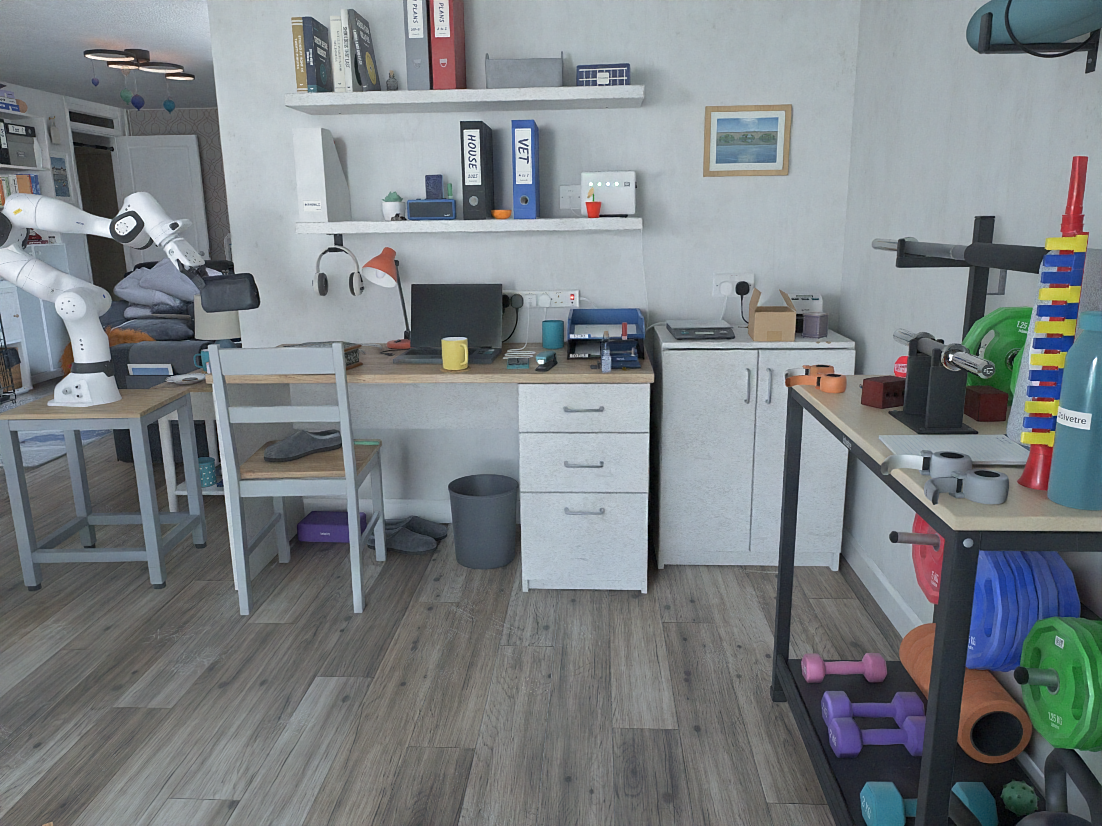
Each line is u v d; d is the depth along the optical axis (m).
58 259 6.557
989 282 1.894
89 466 4.193
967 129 2.007
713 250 3.046
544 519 2.636
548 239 3.072
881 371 2.615
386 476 3.330
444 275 3.126
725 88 2.913
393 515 3.352
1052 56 1.436
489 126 2.990
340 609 2.617
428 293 2.936
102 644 2.422
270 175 3.076
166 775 1.845
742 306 3.041
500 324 2.909
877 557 2.653
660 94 2.930
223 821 1.701
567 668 2.257
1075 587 1.411
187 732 1.999
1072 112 1.563
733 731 1.972
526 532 2.651
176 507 3.500
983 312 1.832
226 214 8.197
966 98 2.012
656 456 2.963
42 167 6.488
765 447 2.738
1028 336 1.267
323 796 1.770
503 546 2.898
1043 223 1.664
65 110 7.097
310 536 3.159
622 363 2.596
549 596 2.687
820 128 2.925
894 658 2.284
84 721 2.049
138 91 6.929
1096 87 1.488
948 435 1.347
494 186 3.038
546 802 1.742
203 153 8.071
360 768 1.859
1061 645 1.250
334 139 3.032
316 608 2.626
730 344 2.685
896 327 2.484
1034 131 1.699
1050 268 1.219
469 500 2.827
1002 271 1.826
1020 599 1.402
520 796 1.762
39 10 4.250
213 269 6.883
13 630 2.513
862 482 2.803
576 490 2.607
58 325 6.557
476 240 3.088
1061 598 1.403
